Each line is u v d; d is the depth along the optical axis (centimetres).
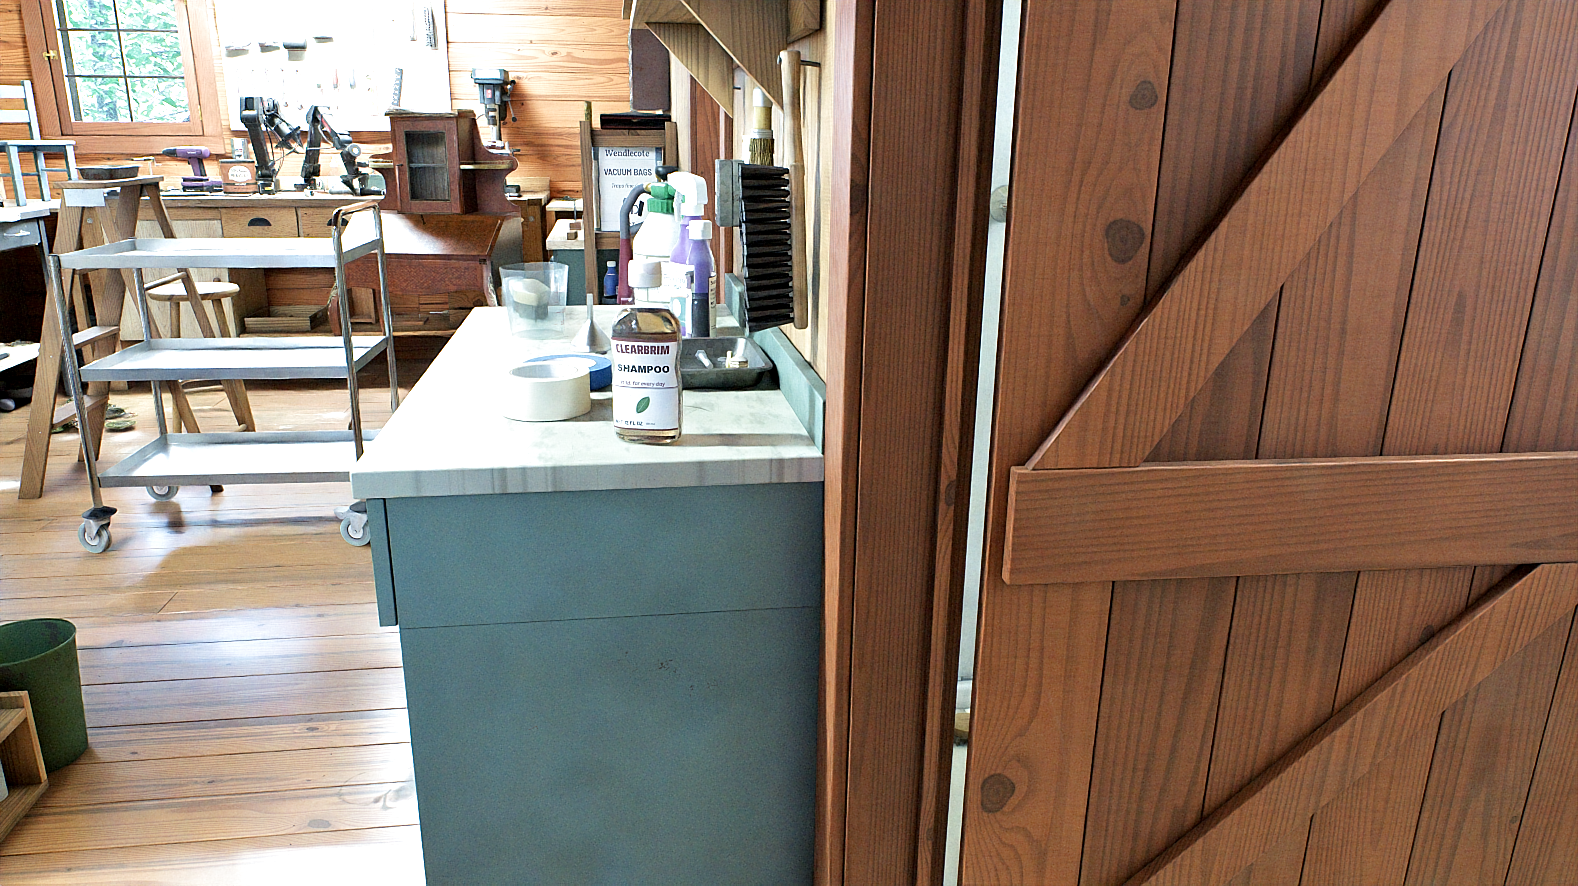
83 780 202.4
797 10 115.4
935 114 93.7
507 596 111.1
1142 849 117.2
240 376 299.7
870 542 104.9
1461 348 103.9
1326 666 113.0
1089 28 90.8
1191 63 92.7
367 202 319.8
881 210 95.5
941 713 111.9
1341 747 114.1
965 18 91.2
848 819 114.0
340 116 528.3
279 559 306.8
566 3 532.2
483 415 124.4
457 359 153.8
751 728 120.2
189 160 500.3
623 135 372.3
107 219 332.3
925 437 102.5
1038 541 102.4
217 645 255.8
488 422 121.5
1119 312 98.6
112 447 410.0
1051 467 100.4
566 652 114.0
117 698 231.6
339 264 292.1
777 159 148.0
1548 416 107.3
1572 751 120.5
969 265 98.2
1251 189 94.8
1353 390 103.8
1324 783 115.3
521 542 109.6
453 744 115.1
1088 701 110.7
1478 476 106.2
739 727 119.9
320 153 535.2
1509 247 101.4
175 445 344.9
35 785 197.4
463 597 110.4
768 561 114.5
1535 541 109.3
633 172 379.7
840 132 97.9
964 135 93.6
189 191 502.7
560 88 543.4
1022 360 98.9
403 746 215.4
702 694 118.0
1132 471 101.4
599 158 376.8
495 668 113.2
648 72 410.2
